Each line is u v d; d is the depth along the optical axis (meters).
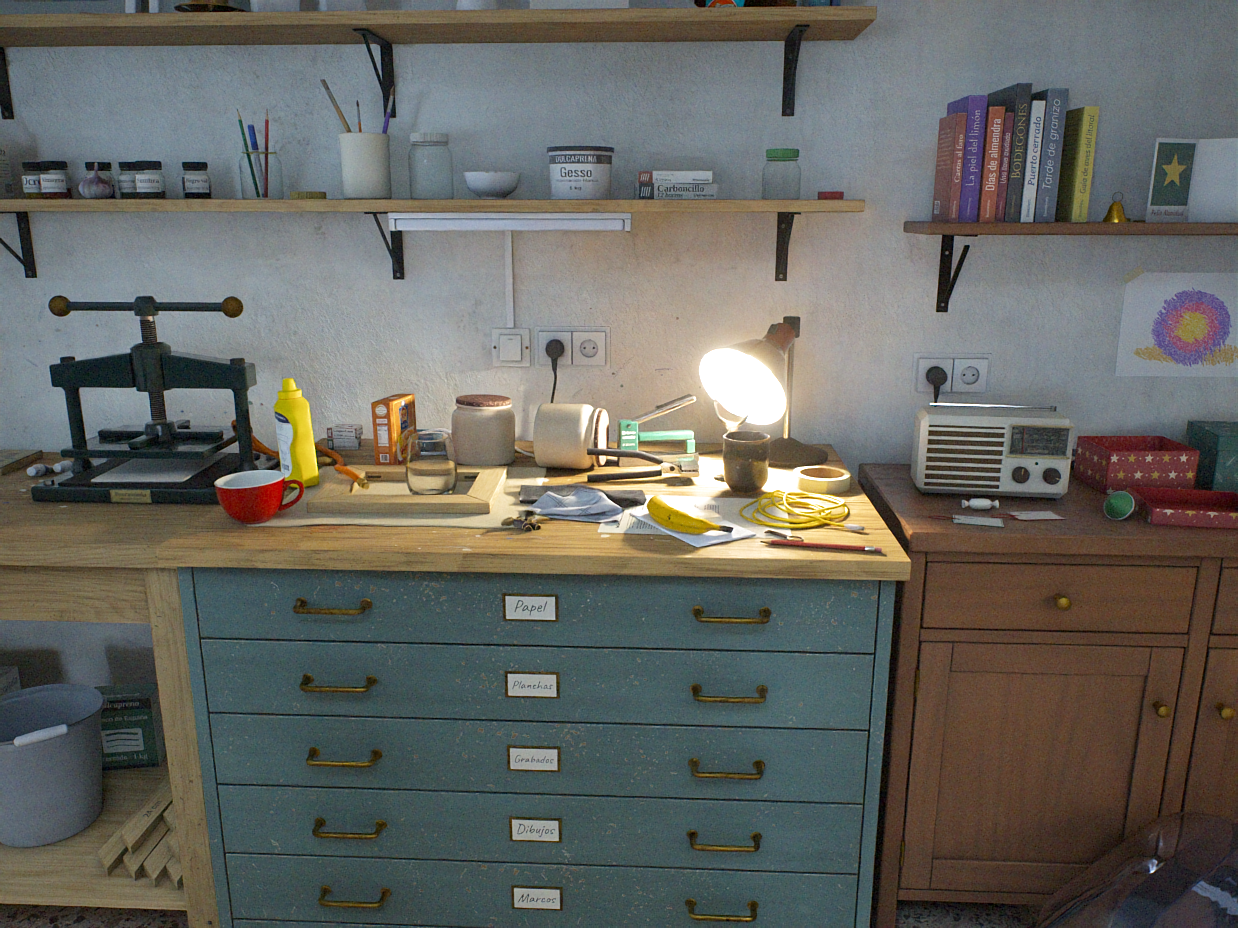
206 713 1.554
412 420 1.941
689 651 1.485
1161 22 1.867
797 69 1.922
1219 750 1.739
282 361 2.122
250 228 2.055
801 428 2.100
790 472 1.871
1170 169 1.805
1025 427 1.791
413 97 1.972
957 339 2.036
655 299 2.048
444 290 2.066
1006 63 1.899
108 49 1.980
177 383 1.853
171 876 1.830
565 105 1.961
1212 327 2.002
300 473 1.737
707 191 1.858
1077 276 1.992
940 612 1.701
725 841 1.563
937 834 1.818
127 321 2.118
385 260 2.057
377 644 1.509
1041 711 1.745
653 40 1.903
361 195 1.869
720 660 1.485
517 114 1.970
